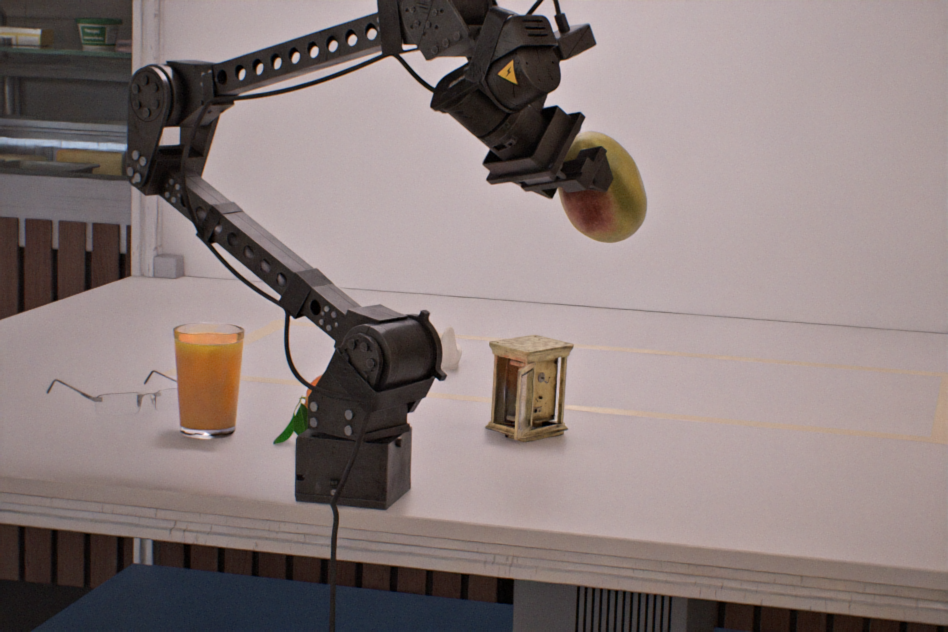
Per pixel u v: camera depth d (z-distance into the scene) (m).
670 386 2.653
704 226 3.188
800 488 2.151
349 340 1.983
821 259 3.152
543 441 2.321
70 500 2.085
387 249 3.319
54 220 3.550
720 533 1.967
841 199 3.131
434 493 2.076
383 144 3.293
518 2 3.204
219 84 2.101
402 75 3.268
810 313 3.169
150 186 2.163
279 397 2.501
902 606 1.896
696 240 3.195
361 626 3.178
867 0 3.076
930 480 2.205
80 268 3.549
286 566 3.558
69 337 2.837
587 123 3.208
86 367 2.638
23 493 2.085
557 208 3.240
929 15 3.057
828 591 1.917
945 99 3.070
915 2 3.059
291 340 2.875
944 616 1.886
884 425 2.468
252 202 3.363
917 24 3.063
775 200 3.155
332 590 1.953
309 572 3.550
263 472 2.136
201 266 3.402
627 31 3.170
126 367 2.647
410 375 1.998
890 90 3.088
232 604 3.262
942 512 2.075
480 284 3.290
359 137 3.301
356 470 2.008
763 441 2.360
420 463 2.198
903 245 3.119
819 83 3.112
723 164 3.166
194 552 3.589
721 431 2.404
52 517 2.093
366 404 1.969
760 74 3.131
